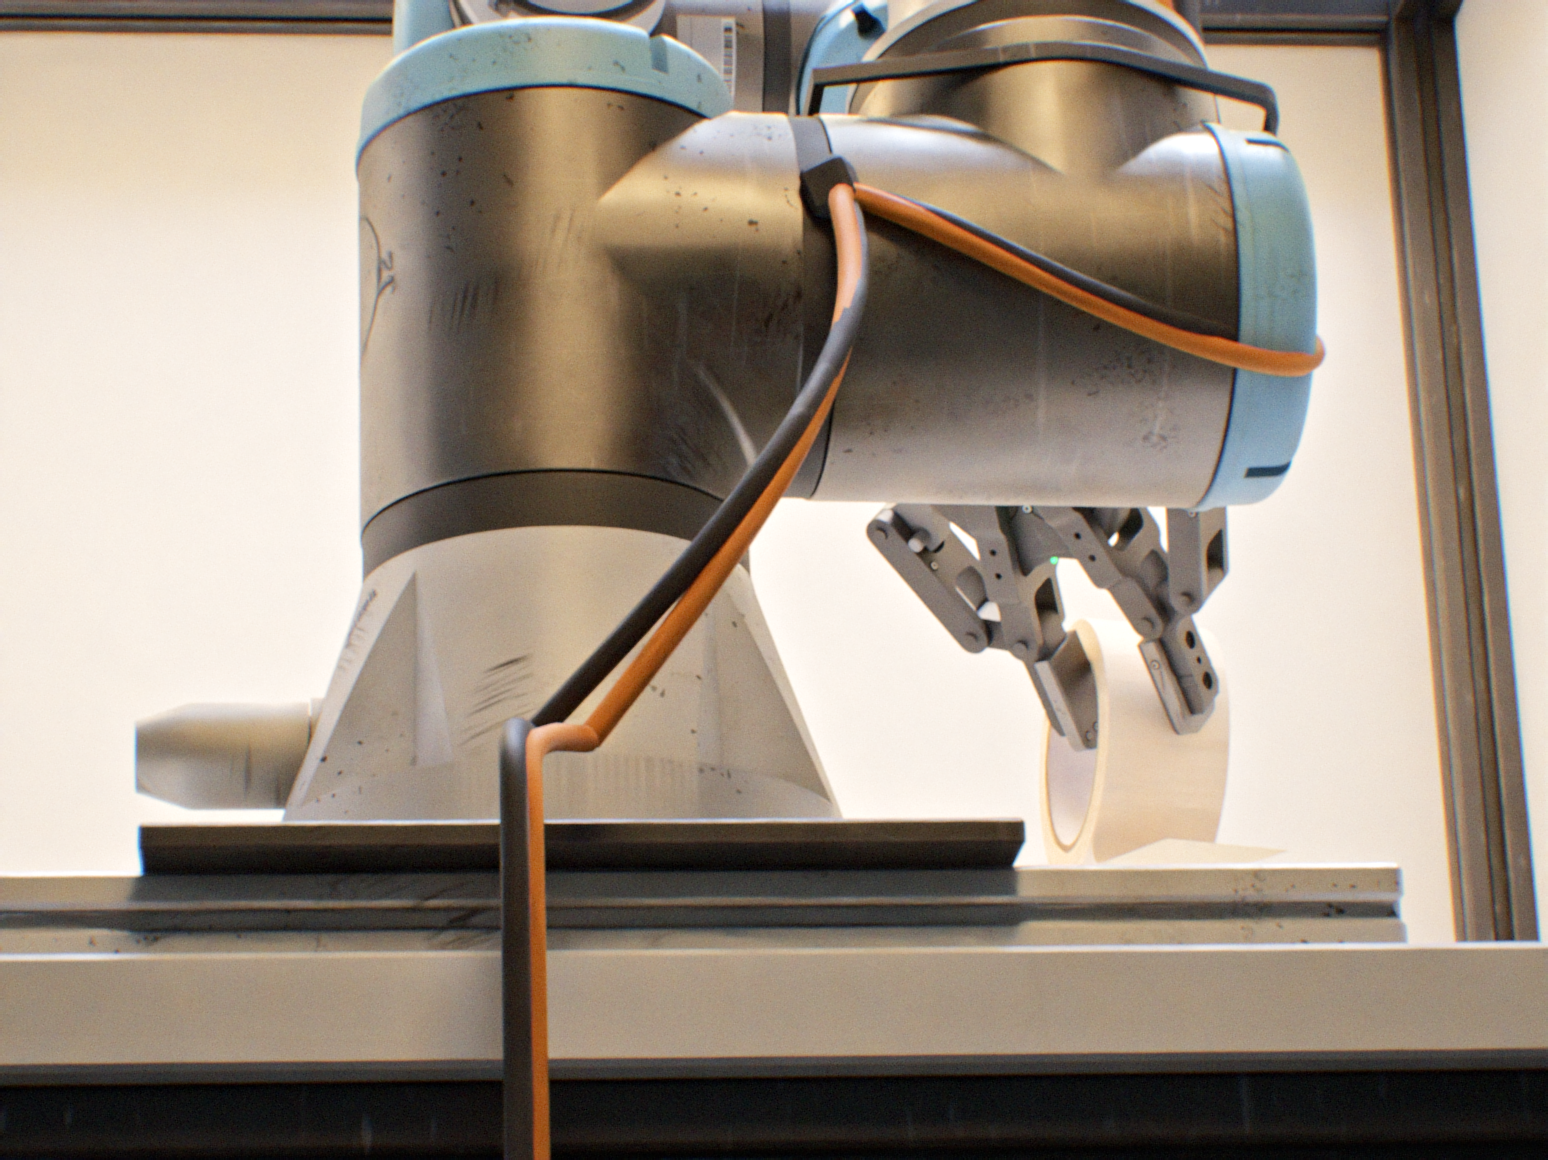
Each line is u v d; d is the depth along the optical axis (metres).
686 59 1.035
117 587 1.937
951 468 1.034
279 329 1.984
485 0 1.309
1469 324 2.003
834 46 1.327
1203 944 0.929
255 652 1.933
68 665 1.924
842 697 1.950
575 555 0.976
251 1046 0.892
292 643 1.936
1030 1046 0.906
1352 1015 0.914
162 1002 0.893
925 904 0.928
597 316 0.998
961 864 0.930
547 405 0.989
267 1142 0.896
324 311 1.988
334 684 0.993
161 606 1.936
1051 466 1.036
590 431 0.989
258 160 2.010
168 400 1.968
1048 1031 0.907
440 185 1.014
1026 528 1.508
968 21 1.058
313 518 1.956
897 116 1.058
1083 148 1.033
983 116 1.042
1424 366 1.995
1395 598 1.989
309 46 2.031
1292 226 1.029
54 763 1.909
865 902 0.926
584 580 0.972
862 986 0.907
